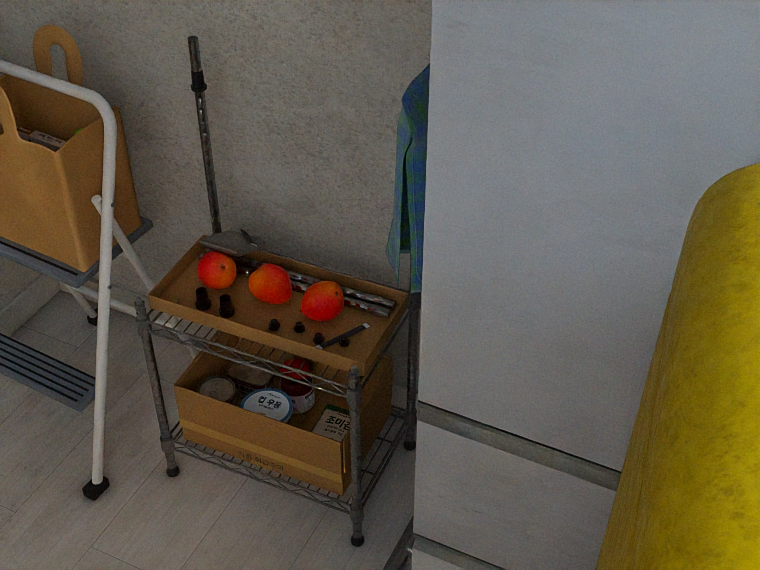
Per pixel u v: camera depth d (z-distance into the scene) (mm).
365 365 1807
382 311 1918
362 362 1798
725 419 601
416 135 1198
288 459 2026
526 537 1466
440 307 1270
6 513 2132
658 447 649
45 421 2322
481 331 1263
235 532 2100
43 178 1882
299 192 2087
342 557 2056
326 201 2069
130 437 2288
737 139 967
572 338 1205
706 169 1000
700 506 562
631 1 933
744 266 702
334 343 1875
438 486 1486
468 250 1195
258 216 2181
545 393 1278
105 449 2262
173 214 2298
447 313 1270
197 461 2238
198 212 2257
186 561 2048
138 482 2194
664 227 1060
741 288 686
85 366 2453
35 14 2116
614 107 1004
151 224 2109
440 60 1059
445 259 1219
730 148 976
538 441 1336
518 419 1328
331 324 1916
